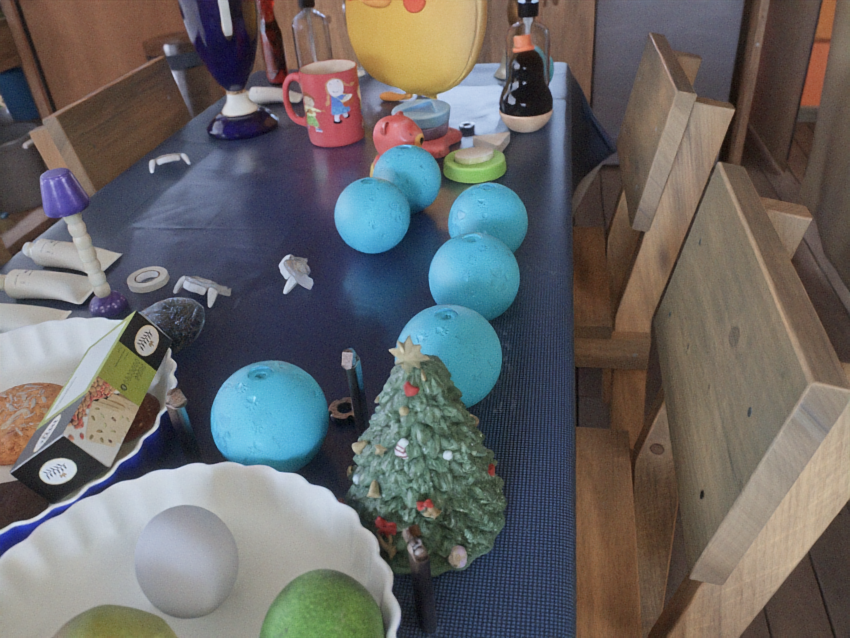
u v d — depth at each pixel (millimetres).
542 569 448
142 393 549
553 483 508
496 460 534
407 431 422
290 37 2770
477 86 1379
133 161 1264
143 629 357
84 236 711
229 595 444
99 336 666
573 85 1487
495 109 1246
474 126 1163
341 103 1101
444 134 1084
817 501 529
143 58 2778
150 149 1316
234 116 1218
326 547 464
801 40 2523
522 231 751
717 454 566
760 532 560
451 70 1151
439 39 1125
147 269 819
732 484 522
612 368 1250
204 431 587
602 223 2488
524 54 1067
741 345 565
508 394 597
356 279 779
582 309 1241
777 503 498
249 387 493
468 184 976
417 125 1050
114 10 2566
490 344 547
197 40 1128
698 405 638
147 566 402
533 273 759
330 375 638
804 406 445
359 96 1129
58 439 473
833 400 438
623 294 1186
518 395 594
